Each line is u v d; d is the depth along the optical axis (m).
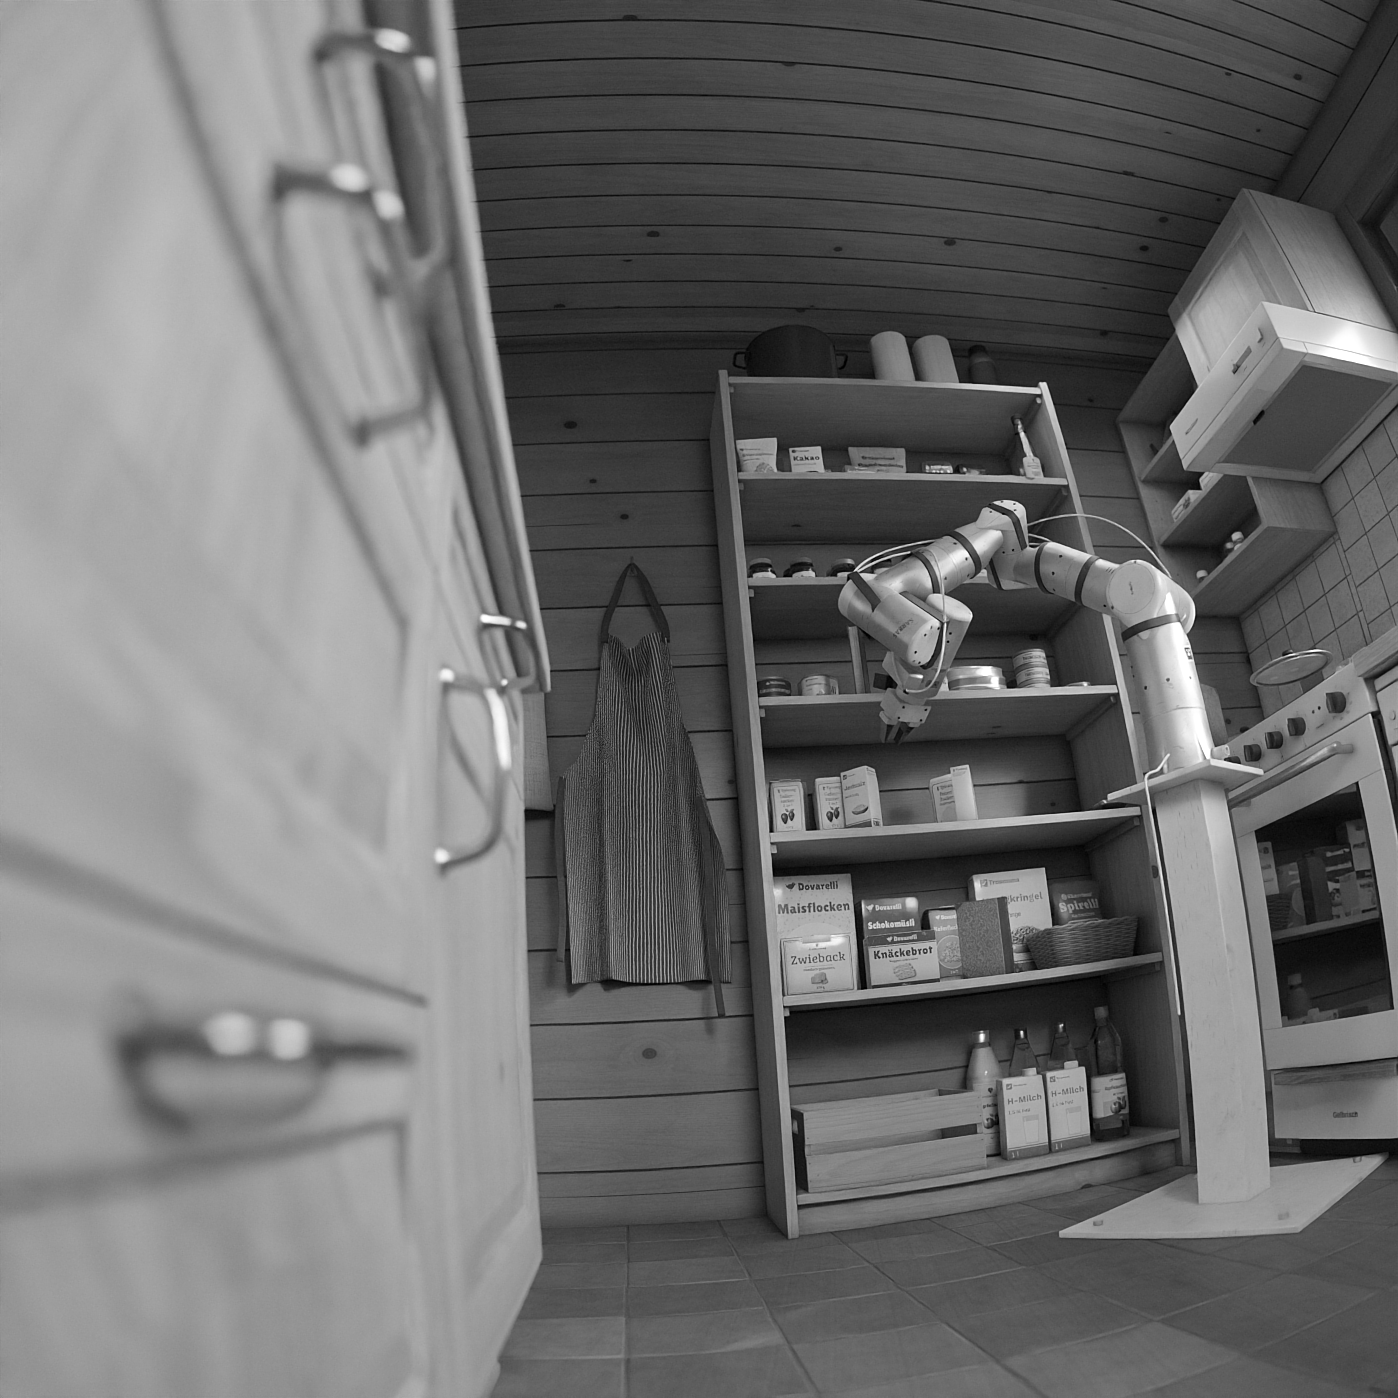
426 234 0.535
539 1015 2.149
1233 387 1.904
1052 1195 1.804
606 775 2.323
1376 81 1.588
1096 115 2.015
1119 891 2.193
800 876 2.191
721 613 2.536
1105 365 2.969
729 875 2.296
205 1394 0.185
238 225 0.271
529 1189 0.975
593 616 2.509
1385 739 1.408
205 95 0.223
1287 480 2.193
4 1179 0.131
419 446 0.607
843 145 2.158
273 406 0.327
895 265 2.577
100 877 0.190
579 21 1.770
